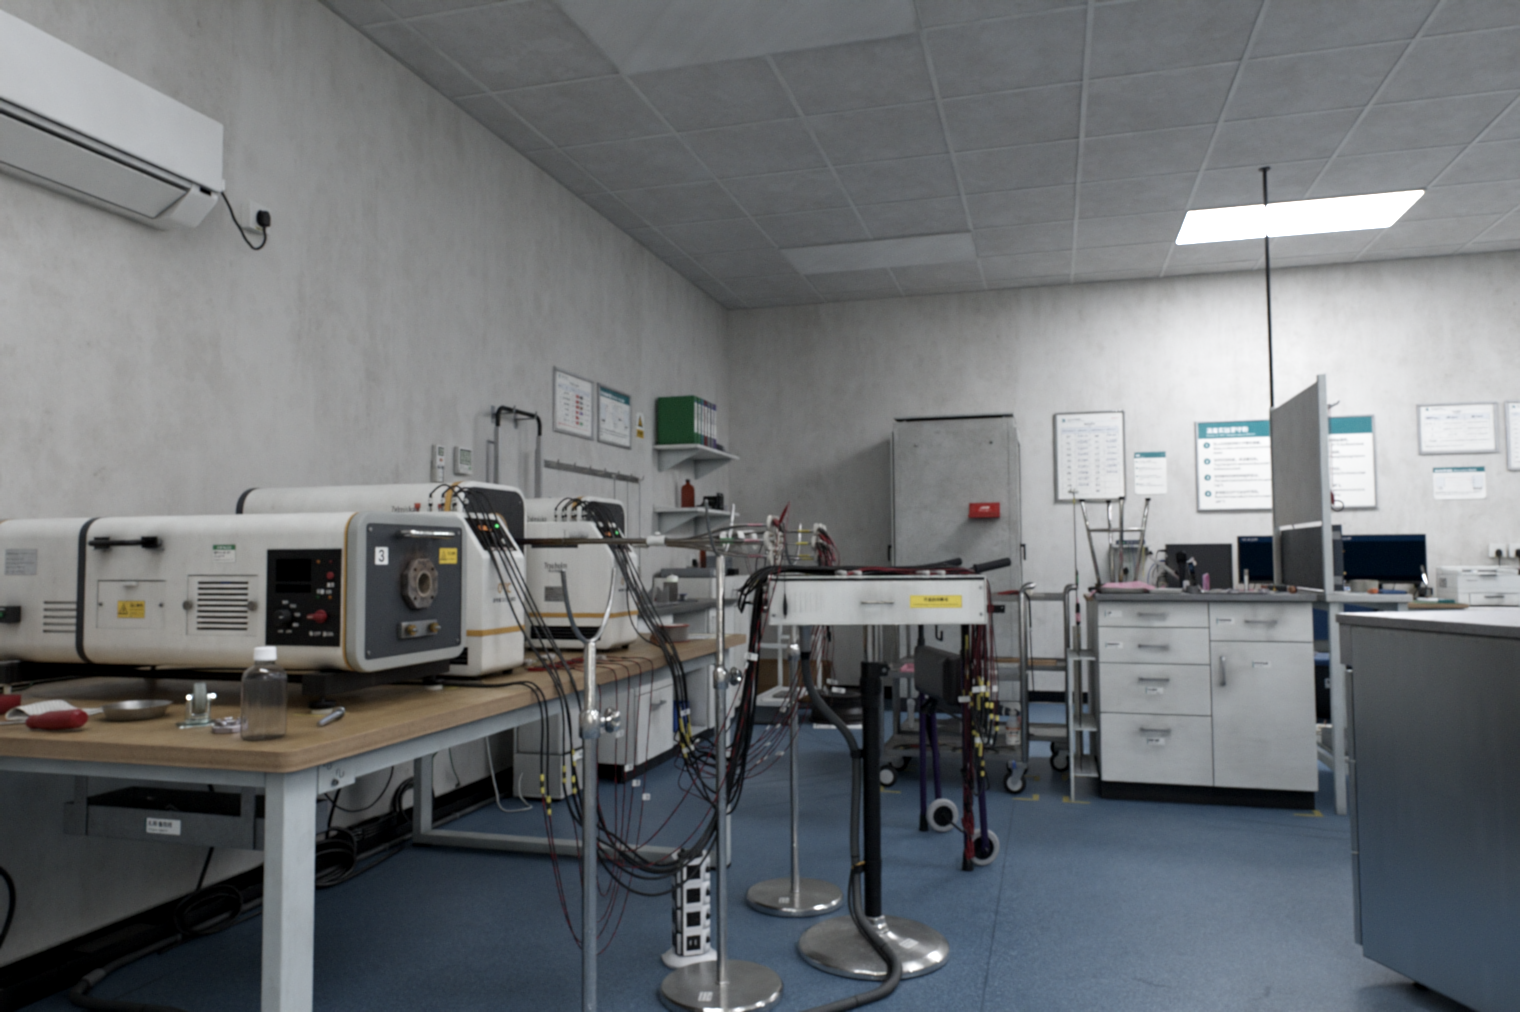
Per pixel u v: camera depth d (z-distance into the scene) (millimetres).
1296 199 5582
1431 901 2300
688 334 7112
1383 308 6748
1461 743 2226
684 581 6317
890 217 5846
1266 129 4668
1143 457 7108
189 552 1850
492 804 4322
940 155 4937
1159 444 7087
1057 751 4904
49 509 2551
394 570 1850
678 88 4223
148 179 2650
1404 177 5275
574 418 5366
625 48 3860
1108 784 4354
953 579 2326
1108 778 4289
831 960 2552
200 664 1856
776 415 7854
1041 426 7310
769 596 2329
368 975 2551
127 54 2795
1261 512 6889
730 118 4515
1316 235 6226
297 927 1480
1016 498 6684
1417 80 4194
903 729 5246
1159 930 2822
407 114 4021
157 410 2866
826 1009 2299
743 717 2279
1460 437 6585
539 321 5031
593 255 5646
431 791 3762
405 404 3970
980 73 4109
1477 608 5999
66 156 2459
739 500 7902
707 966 2525
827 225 5980
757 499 7863
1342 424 6767
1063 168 5123
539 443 4832
